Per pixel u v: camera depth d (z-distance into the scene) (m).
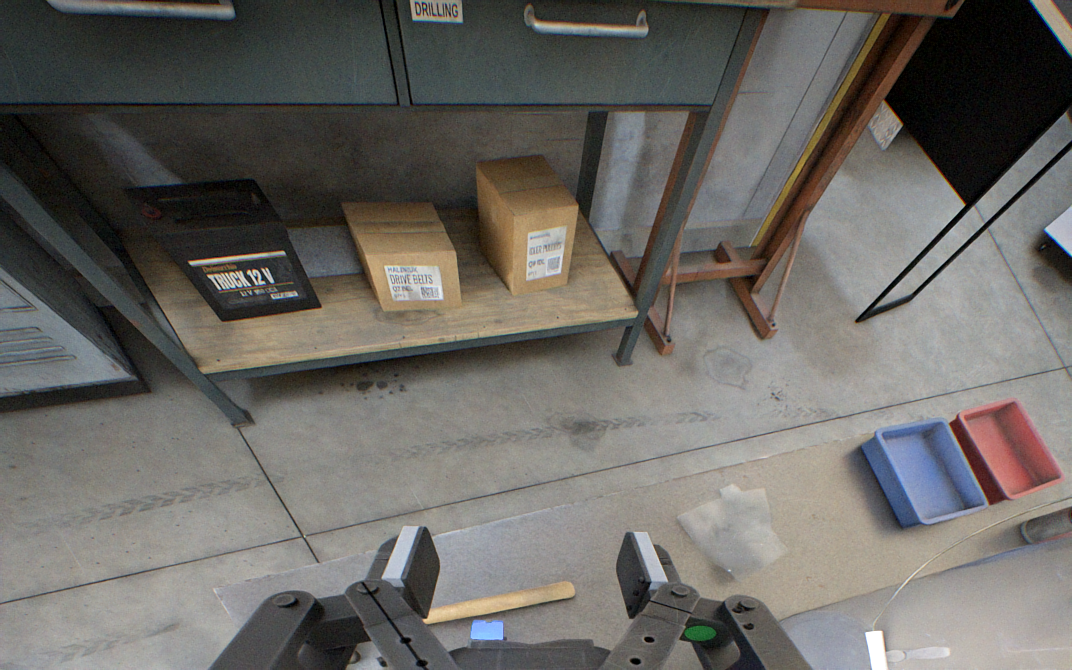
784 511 0.614
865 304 1.852
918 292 1.856
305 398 1.312
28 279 0.896
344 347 1.135
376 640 0.072
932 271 1.963
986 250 2.059
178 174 1.018
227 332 1.076
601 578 0.544
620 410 1.541
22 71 0.569
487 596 0.510
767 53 1.159
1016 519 0.713
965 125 1.277
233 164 1.032
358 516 1.309
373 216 1.025
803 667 0.081
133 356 1.223
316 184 1.119
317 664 0.094
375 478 1.332
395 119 1.048
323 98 0.681
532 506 1.432
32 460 1.145
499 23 0.664
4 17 0.528
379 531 1.318
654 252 1.174
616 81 0.777
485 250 1.223
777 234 1.504
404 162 1.134
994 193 2.116
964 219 2.048
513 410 1.453
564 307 1.288
